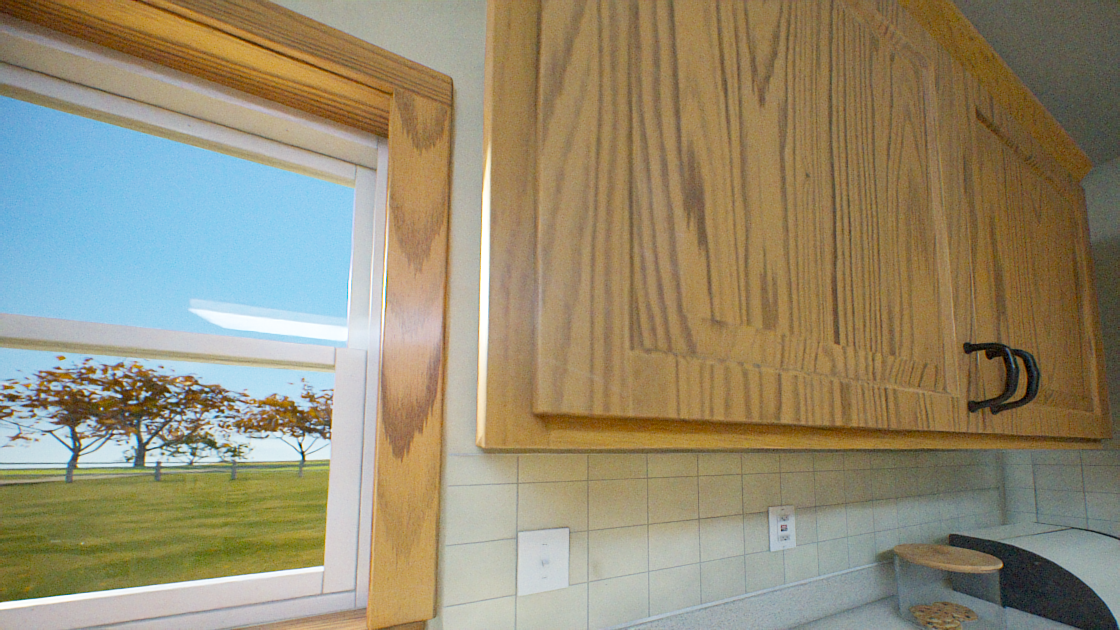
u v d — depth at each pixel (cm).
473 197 50.4
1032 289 57.7
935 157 46.1
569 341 21.7
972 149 50.7
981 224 50.2
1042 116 64.4
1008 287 53.3
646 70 26.6
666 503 59.9
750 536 67.7
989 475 114.4
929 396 40.4
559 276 21.7
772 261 30.5
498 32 23.2
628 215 24.4
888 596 83.9
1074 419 61.9
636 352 23.8
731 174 29.1
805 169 33.5
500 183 22.5
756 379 28.5
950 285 44.8
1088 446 70.5
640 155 26.0
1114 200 98.0
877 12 41.6
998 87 58.3
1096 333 71.5
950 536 88.3
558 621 50.6
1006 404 46.0
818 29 36.1
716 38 29.4
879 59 41.1
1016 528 93.8
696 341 26.8
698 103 28.0
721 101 29.2
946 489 101.6
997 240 53.0
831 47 36.9
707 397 26.2
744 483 67.9
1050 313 60.6
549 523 51.0
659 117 26.6
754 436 30.7
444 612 44.4
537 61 23.6
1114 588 69.7
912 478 94.1
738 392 27.6
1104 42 70.3
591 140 23.4
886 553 86.6
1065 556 75.4
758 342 29.5
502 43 23.2
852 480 82.7
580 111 23.2
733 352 28.6
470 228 49.9
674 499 60.7
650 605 57.2
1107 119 86.5
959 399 43.7
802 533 74.0
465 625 45.4
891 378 38.5
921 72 47.0
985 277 49.6
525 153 23.4
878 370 37.3
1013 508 114.1
